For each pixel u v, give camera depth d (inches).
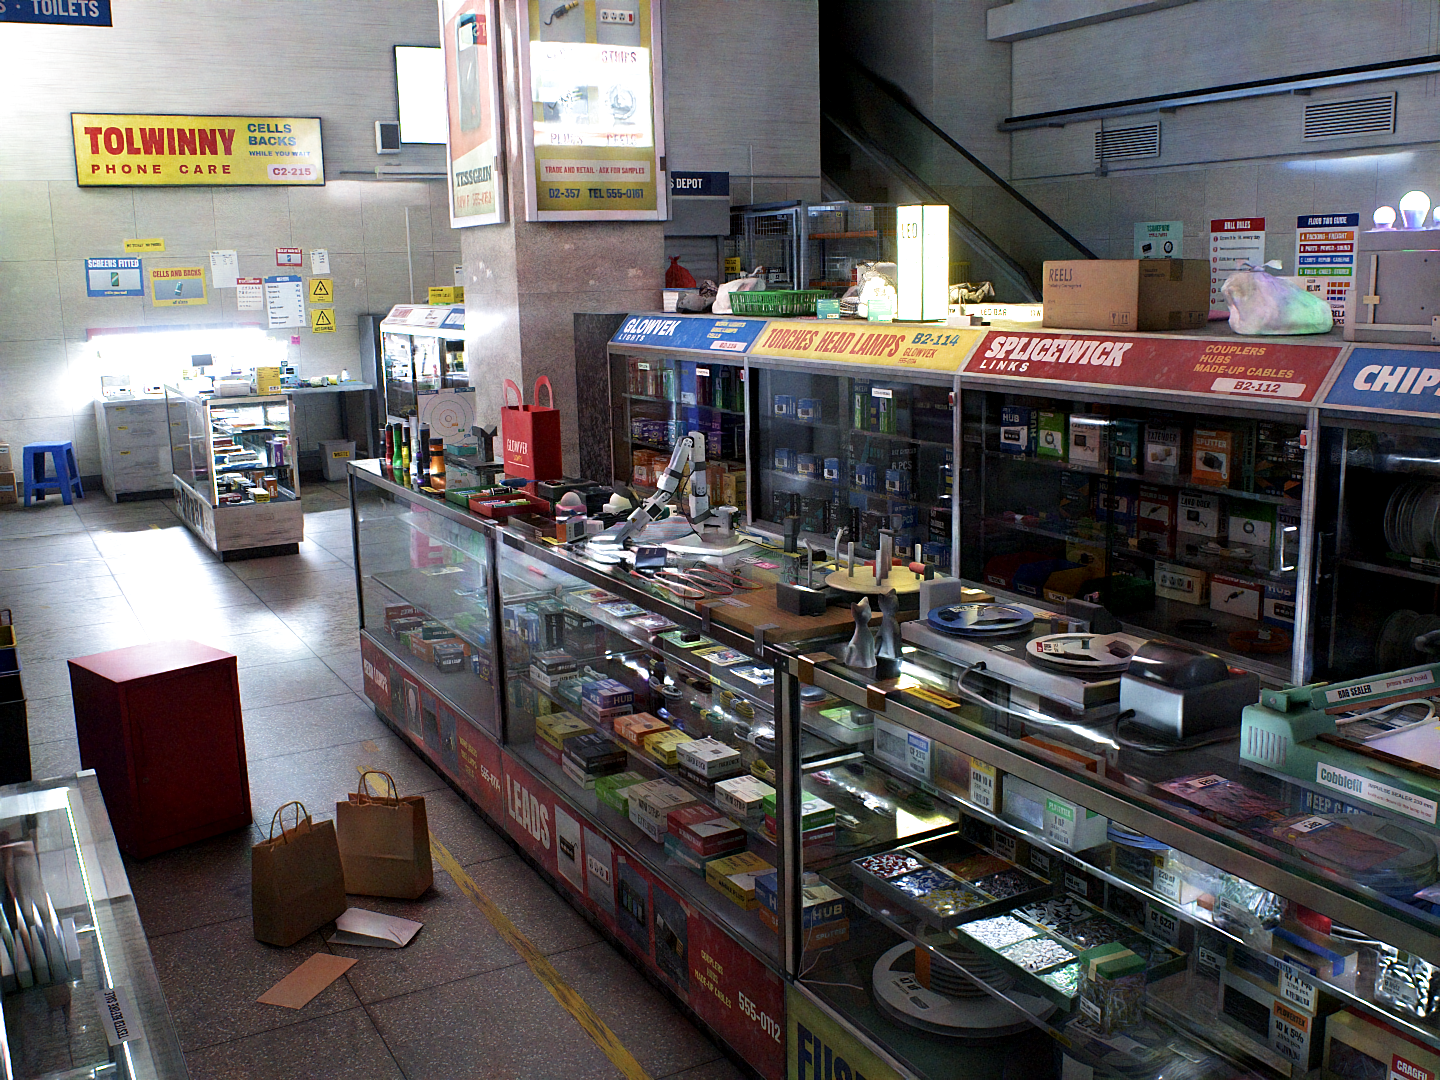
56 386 418.95
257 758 184.66
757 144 523.48
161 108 420.63
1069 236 488.93
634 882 121.62
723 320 224.51
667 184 273.29
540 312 264.26
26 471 398.18
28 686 219.87
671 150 506.55
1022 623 89.28
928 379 172.42
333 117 446.18
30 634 252.80
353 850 142.36
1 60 397.30
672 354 232.52
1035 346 159.22
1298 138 459.02
